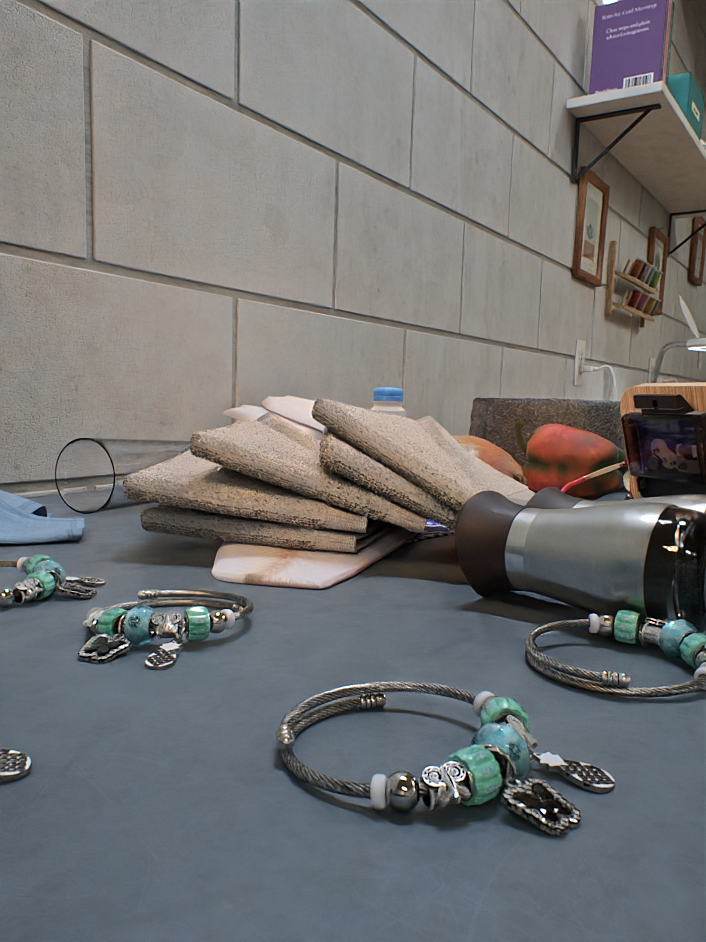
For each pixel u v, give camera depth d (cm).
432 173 129.0
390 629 32.7
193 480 46.0
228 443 44.5
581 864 16.5
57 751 20.9
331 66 103.7
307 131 100.5
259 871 15.9
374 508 43.0
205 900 15.0
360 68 109.4
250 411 84.2
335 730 22.6
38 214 69.6
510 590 37.2
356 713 23.9
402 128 120.0
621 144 200.3
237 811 18.1
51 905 14.8
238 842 16.9
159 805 18.3
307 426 79.7
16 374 68.9
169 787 19.2
